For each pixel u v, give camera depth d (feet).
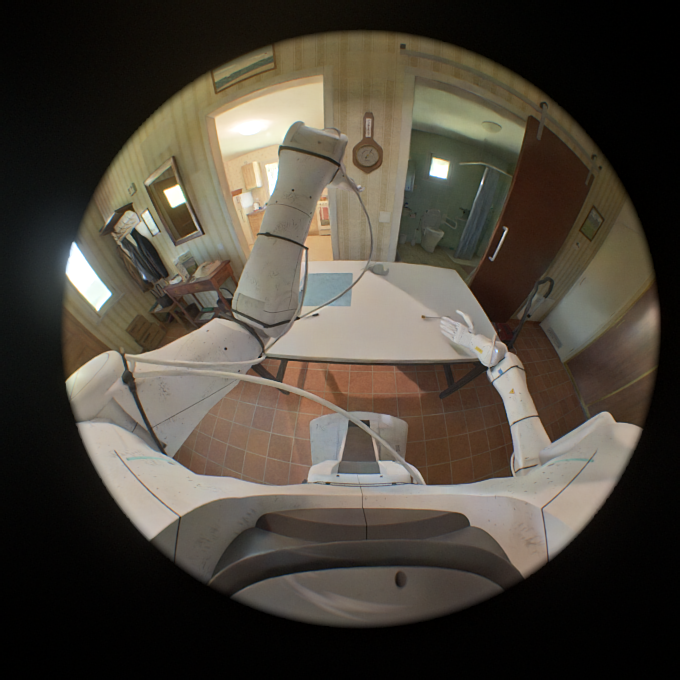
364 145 1.902
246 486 0.190
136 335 3.268
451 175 6.855
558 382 3.662
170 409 0.240
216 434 2.883
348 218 3.271
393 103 1.207
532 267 3.416
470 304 2.690
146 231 2.211
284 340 2.092
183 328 5.275
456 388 3.166
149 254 2.613
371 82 0.863
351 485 0.418
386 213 3.122
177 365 0.246
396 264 3.520
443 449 3.003
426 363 2.112
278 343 2.057
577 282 3.298
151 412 0.181
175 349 0.328
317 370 4.422
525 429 0.690
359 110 1.365
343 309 2.497
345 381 4.236
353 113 1.416
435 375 4.338
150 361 0.196
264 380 0.366
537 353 4.673
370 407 3.785
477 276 4.087
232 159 6.532
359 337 2.153
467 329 1.673
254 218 9.877
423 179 7.297
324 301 2.614
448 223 9.661
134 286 3.286
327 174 0.583
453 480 2.462
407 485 0.374
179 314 5.005
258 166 7.527
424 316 2.357
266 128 3.783
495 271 3.841
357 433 1.950
